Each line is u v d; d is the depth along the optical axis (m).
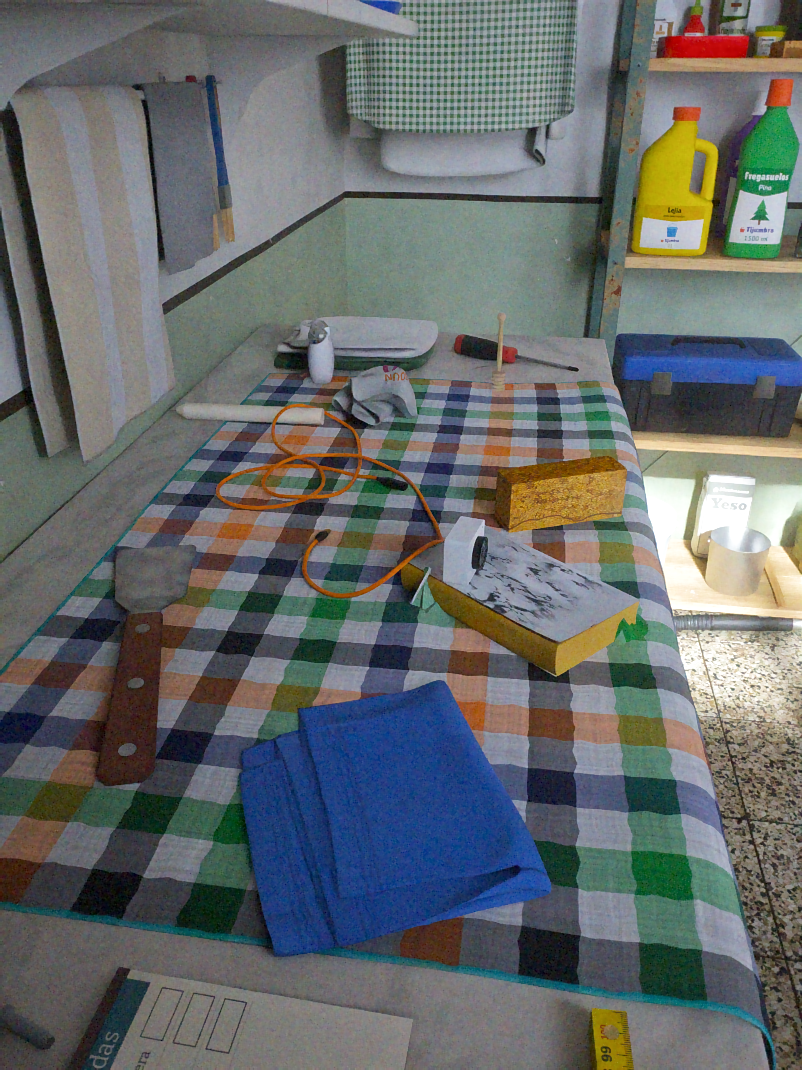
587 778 0.570
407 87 1.673
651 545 0.852
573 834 0.529
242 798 0.548
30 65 0.657
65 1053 0.412
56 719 0.621
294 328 1.561
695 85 1.996
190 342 1.259
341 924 0.464
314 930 0.463
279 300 1.699
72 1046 0.415
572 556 0.827
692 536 2.518
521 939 0.465
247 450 1.059
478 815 0.529
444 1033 0.421
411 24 1.235
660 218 1.824
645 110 2.033
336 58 2.023
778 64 1.647
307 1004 0.427
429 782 0.555
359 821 0.526
